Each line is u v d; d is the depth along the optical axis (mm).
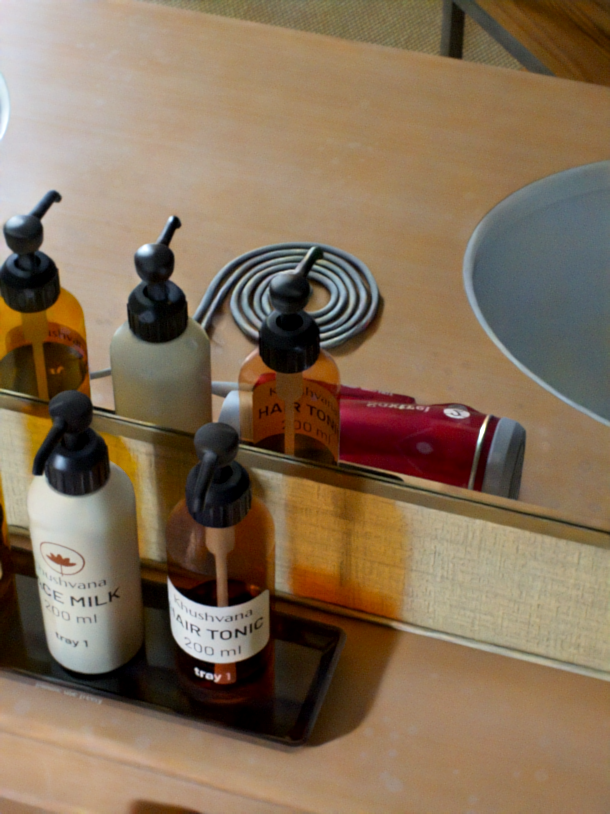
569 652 1114
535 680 1114
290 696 1101
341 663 1123
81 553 1035
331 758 1078
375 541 1100
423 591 1117
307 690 1103
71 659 1102
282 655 1120
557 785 1066
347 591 1138
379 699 1105
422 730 1091
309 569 1135
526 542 1063
